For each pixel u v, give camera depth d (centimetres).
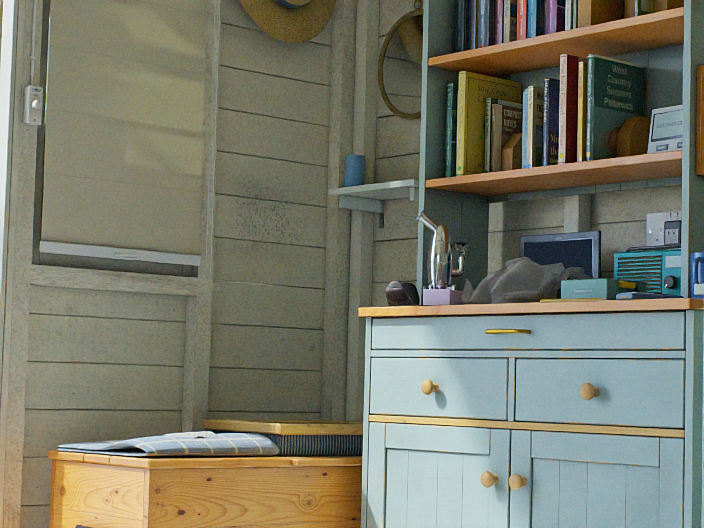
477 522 328.6
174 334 390.6
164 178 383.1
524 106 358.9
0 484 352.4
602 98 339.2
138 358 383.4
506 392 324.3
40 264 364.1
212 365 397.7
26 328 358.7
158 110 383.0
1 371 354.0
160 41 384.4
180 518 331.6
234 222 404.2
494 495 324.7
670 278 328.8
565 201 366.5
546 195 369.7
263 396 408.0
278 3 409.1
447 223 375.3
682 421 290.3
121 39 377.0
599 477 304.9
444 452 337.5
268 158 412.9
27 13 362.3
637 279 337.0
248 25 409.8
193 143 389.2
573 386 310.7
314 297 420.6
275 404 410.4
